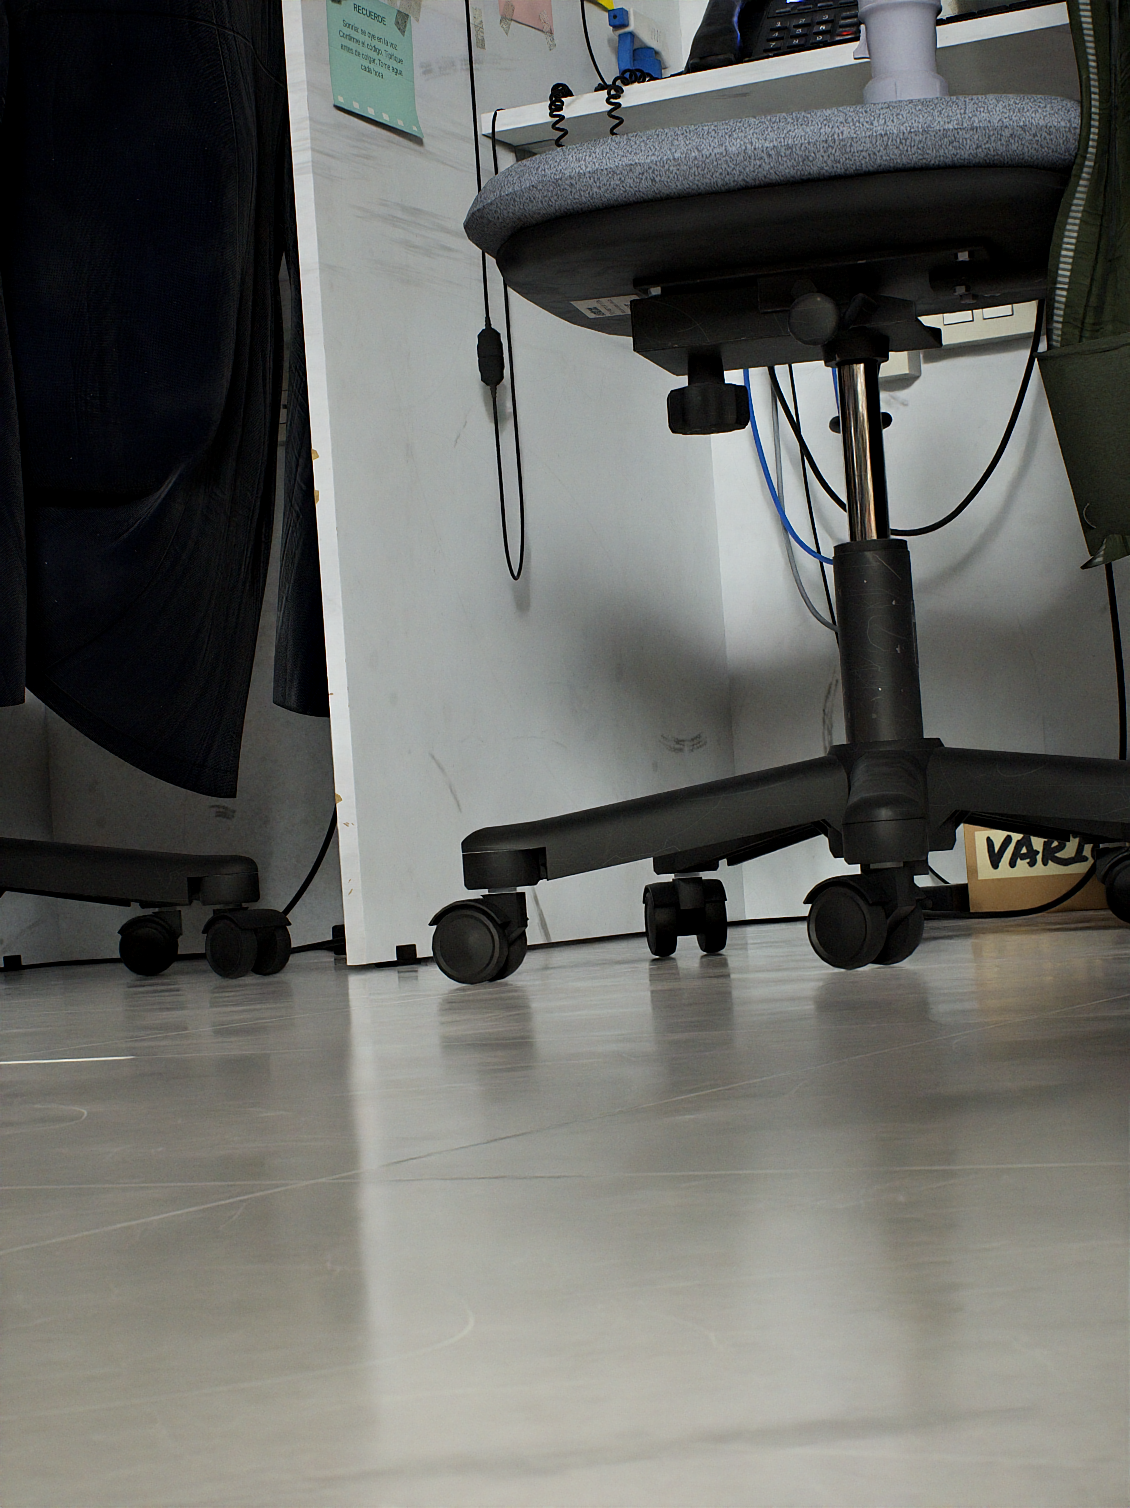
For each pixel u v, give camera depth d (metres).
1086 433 1.909
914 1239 0.566
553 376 2.908
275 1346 0.490
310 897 3.428
